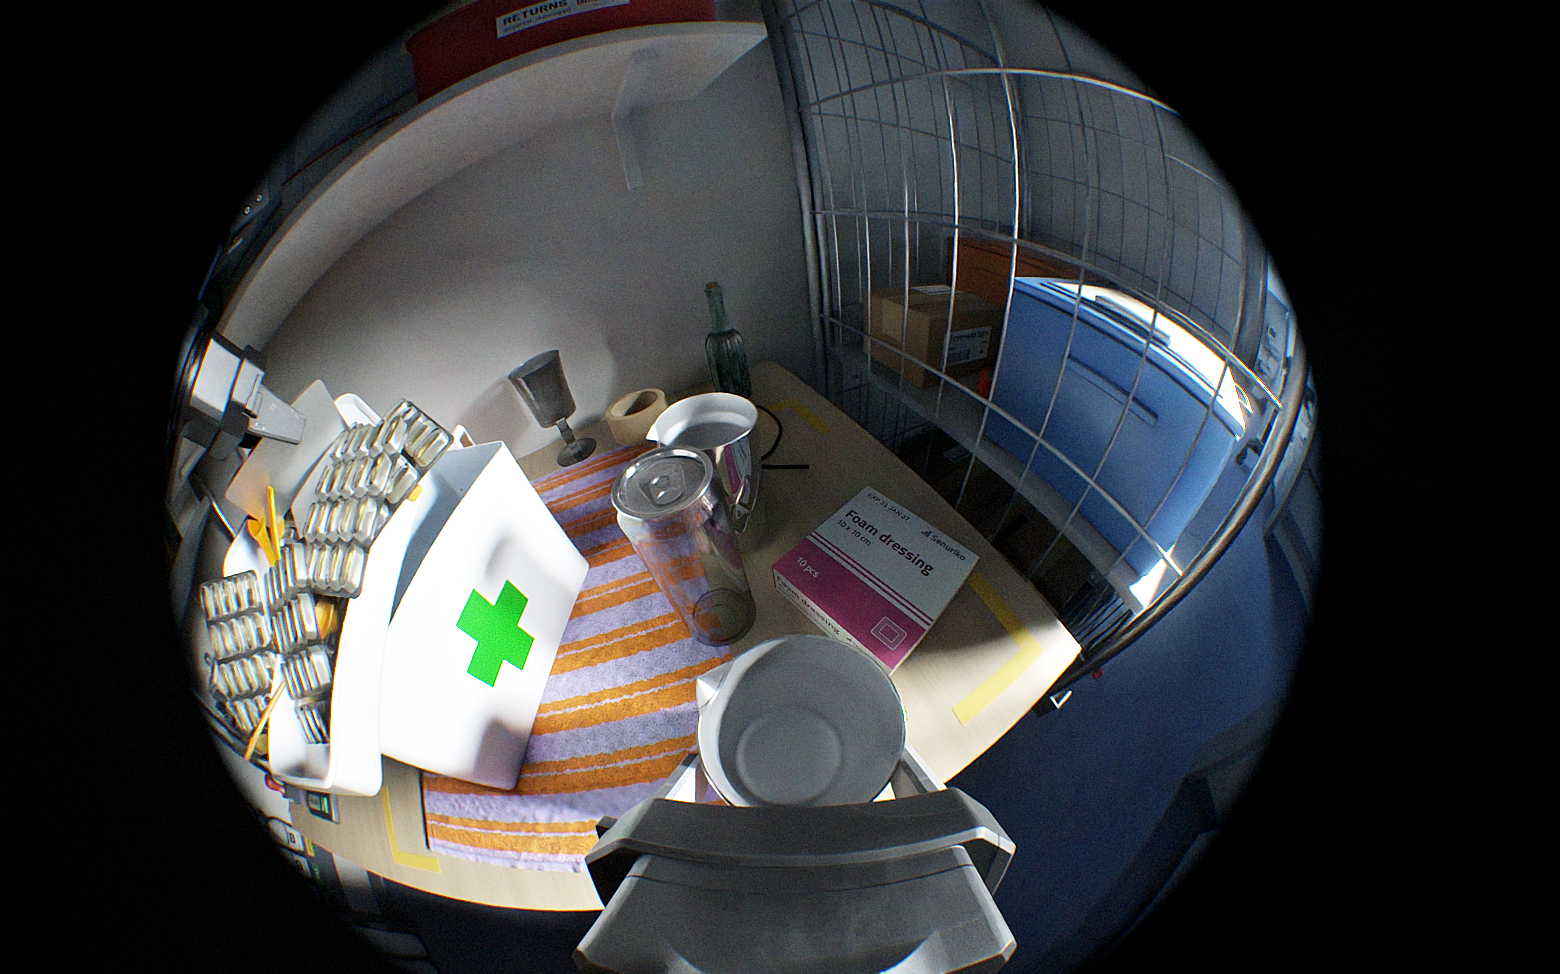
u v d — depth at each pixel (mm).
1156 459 180
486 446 276
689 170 404
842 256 595
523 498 285
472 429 525
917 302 468
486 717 208
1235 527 78
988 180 529
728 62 196
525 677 264
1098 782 495
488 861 151
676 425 339
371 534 133
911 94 349
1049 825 484
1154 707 543
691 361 634
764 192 467
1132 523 200
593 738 251
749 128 375
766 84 316
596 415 624
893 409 929
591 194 377
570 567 350
